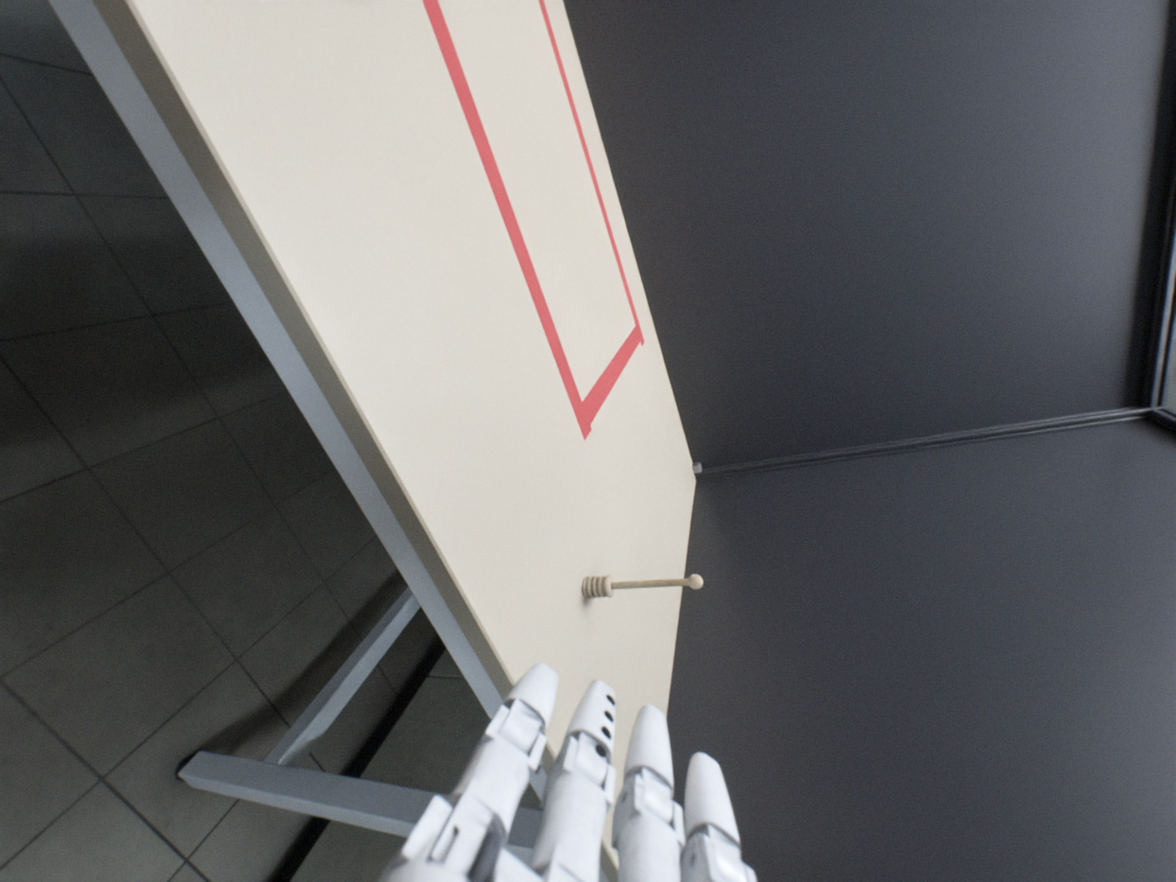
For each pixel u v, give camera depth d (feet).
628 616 1.675
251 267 0.678
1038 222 2.260
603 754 0.395
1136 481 2.122
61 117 2.376
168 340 2.630
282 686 2.852
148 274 2.599
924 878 1.222
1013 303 2.435
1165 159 2.043
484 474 1.028
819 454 3.088
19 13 2.300
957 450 2.738
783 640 1.992
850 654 1.837
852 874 1.274
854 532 2.421
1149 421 2.432
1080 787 1.279
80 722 2.060
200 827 2.374
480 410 1.058
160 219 2.702
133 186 2.609
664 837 0.340
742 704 1.801
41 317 2.178
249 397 2.983
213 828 2.421
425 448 0.871
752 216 2.591
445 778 2.685
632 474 2.026
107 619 2.198
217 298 2.913
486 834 0.256
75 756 2.029
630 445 2.076
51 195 2.287
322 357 0.719
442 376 0.955
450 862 0.234
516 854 1.506
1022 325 2.467
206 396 2.756
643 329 2.735
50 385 2.165
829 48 2.188
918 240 2.427
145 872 2.162
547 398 1.388
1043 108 2.078
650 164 2.617
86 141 2.452
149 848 2.189
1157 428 2.370
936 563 2.084
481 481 1.013
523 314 1.342
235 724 2.593
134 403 2.438
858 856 1.303
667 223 2.731
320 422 0.835
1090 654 1.560
